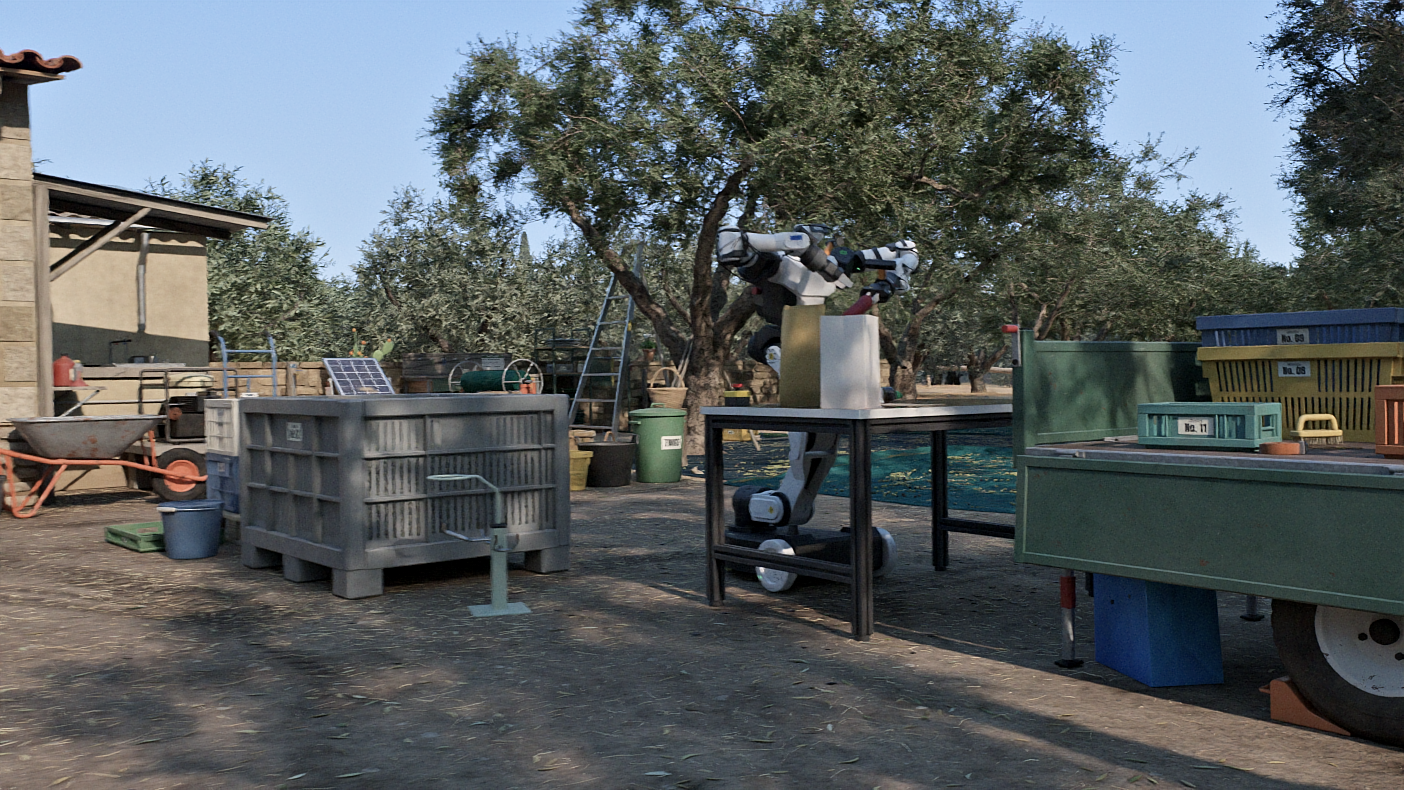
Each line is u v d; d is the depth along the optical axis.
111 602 4.691
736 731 2.869
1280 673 3.369
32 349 8.241
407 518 4.796
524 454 5.127
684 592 4.697
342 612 4.400
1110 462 3.156
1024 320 26.159
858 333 3.908
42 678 3.509
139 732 2.951
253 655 3.731
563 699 3.173
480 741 2.818
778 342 5.005
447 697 3.209
